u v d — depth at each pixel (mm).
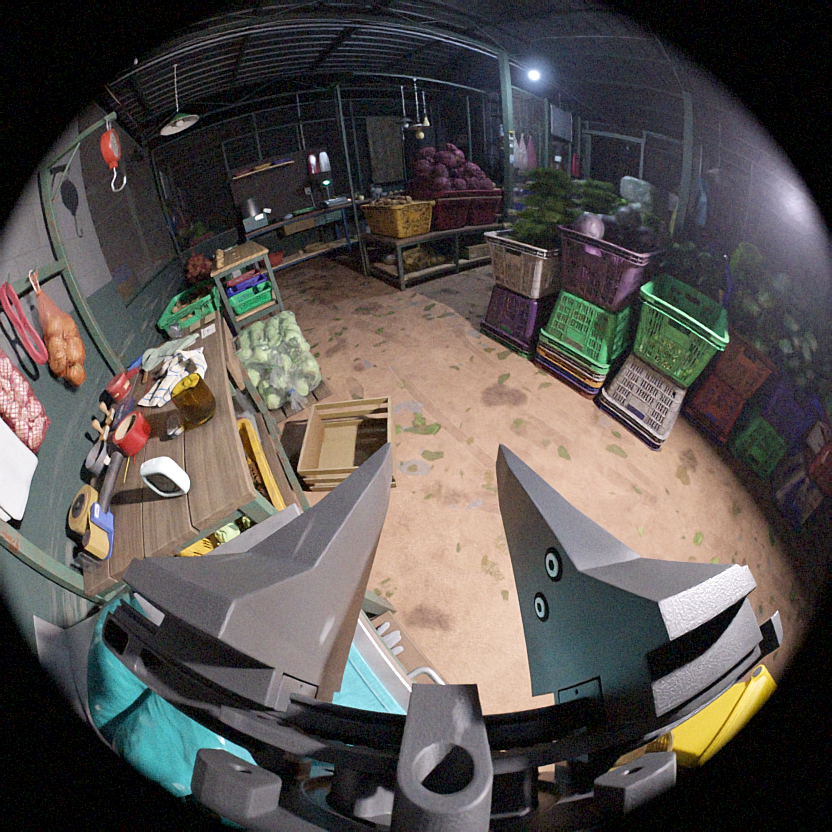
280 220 2808
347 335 2053
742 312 791
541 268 1294
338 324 2193
